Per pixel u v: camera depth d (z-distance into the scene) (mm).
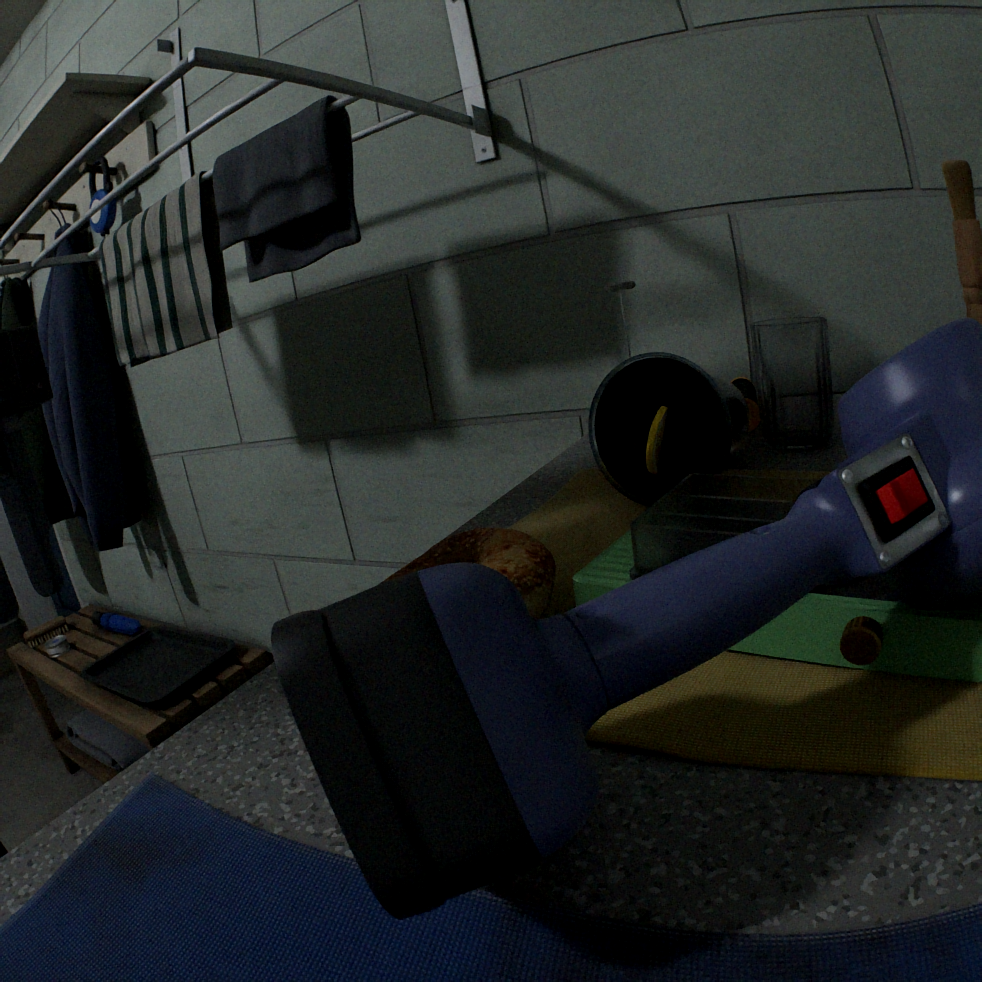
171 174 1035
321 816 184
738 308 683
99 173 1050
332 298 944
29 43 1191
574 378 807
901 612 182
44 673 1309
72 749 1510
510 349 835
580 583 265
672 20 592
